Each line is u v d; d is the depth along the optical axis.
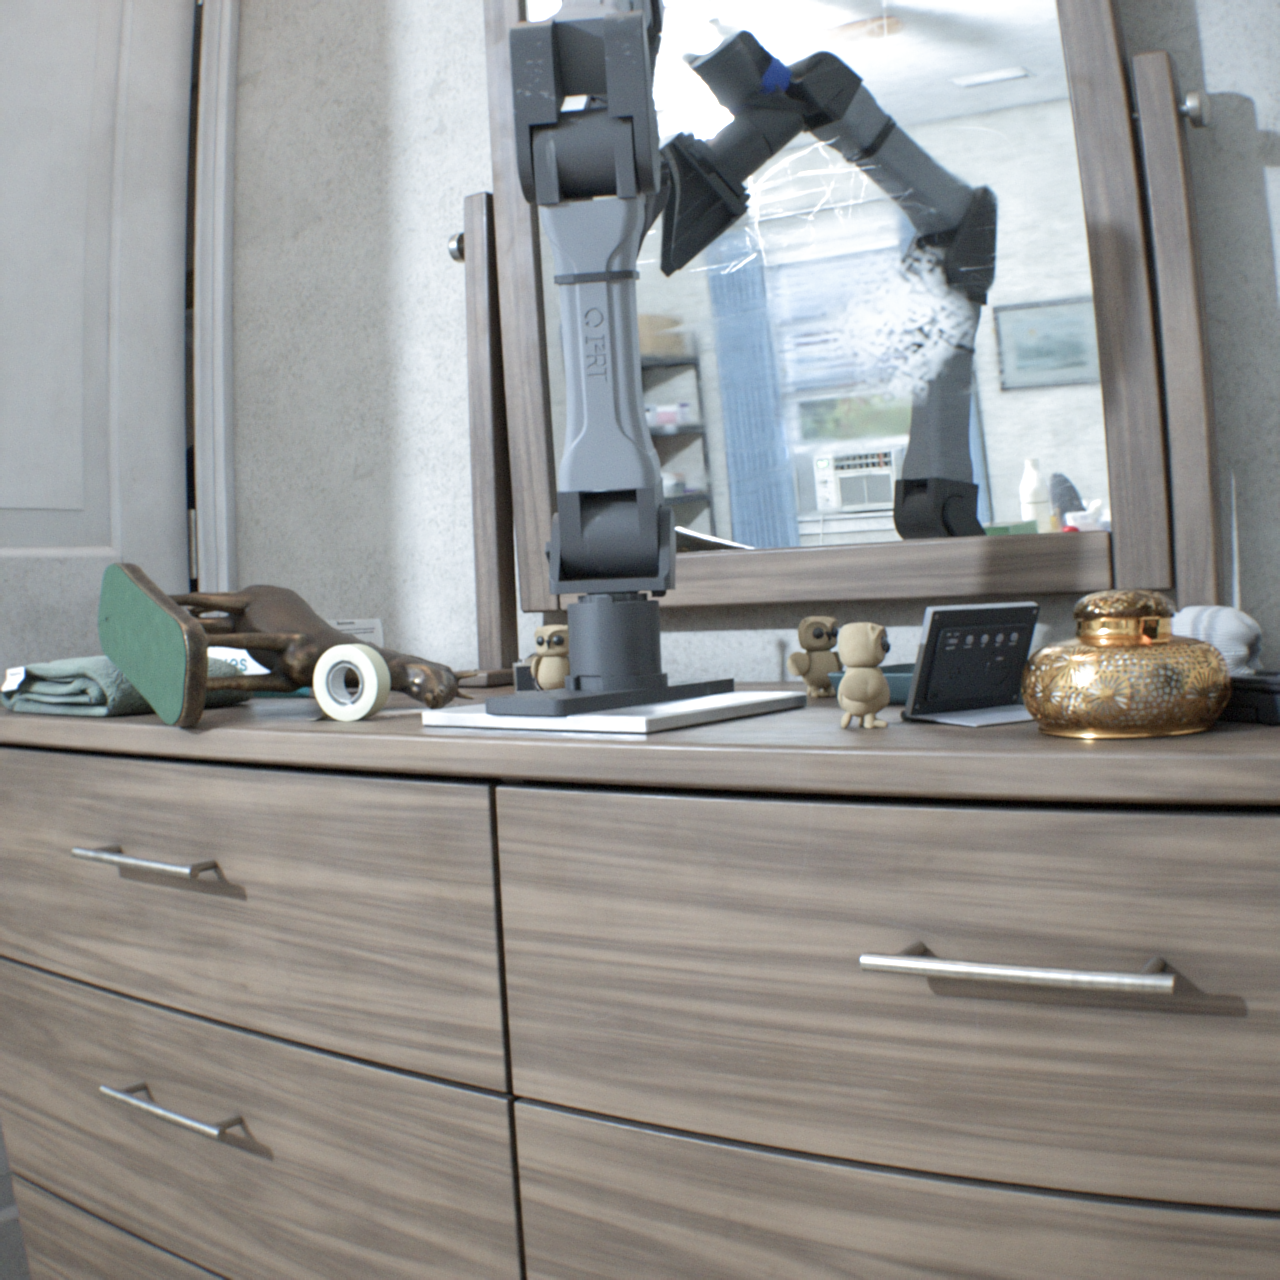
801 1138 0.753
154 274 1.718
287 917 0.982
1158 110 1.003
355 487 1.611
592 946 0.829
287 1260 1.013
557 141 0.896
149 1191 1.115
